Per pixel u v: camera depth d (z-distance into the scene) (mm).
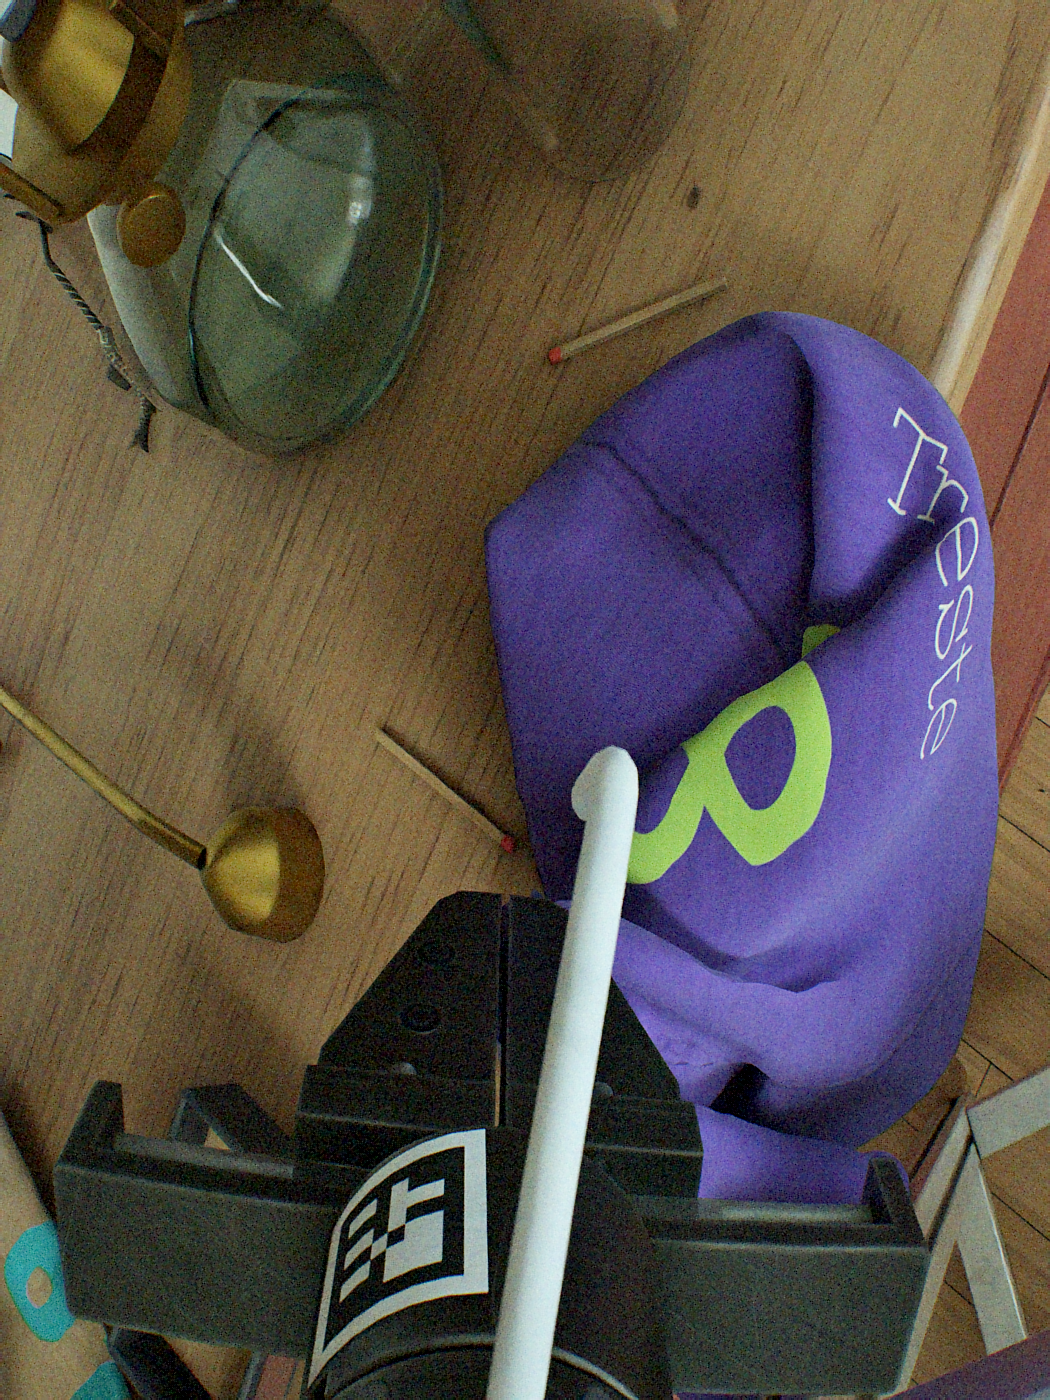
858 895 294
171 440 402
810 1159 324
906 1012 315
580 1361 132
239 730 367
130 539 405
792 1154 317
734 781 262
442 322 350
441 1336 131
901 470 253
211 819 368
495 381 338
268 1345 176
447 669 332
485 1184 153
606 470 296
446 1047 209
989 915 1029
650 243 319
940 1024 342
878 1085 324
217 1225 170
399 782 335
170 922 371
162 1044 366
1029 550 614
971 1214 875
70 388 436
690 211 315
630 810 91
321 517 363
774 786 260
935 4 287
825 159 297
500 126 351
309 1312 174
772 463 283
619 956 261
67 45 254
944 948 327
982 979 1024
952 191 279
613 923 86
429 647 336
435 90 366
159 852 377
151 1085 366
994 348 345
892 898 306
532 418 330
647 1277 159
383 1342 134
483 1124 180
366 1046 207
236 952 356
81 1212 170
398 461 351
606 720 284
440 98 364
